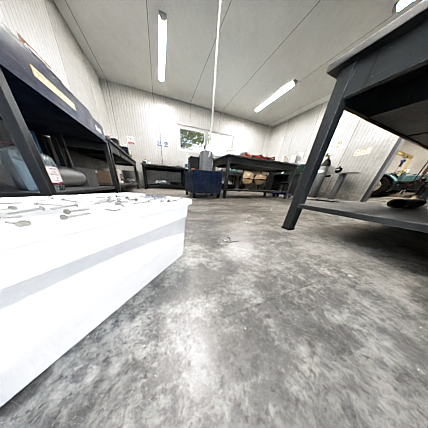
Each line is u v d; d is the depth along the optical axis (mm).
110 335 192
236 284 303
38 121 927
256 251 460
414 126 651
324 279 334
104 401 135
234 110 3887
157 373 156
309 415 132
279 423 127
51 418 124
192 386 148
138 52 2269
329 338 202
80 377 150
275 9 1633
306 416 132
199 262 380
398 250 525
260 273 345
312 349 187
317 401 141
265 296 273
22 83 549
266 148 5116
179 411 131
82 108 967
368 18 1674
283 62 2320
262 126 4676
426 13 304
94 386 144
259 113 3981
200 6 1640
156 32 1950
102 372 155
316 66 2364
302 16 1687
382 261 435
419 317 244
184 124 3822
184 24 1834
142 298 255
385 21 1695
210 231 632
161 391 143
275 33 1888
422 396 149
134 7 1680
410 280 347
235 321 220
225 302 255
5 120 485
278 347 187
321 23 1748
